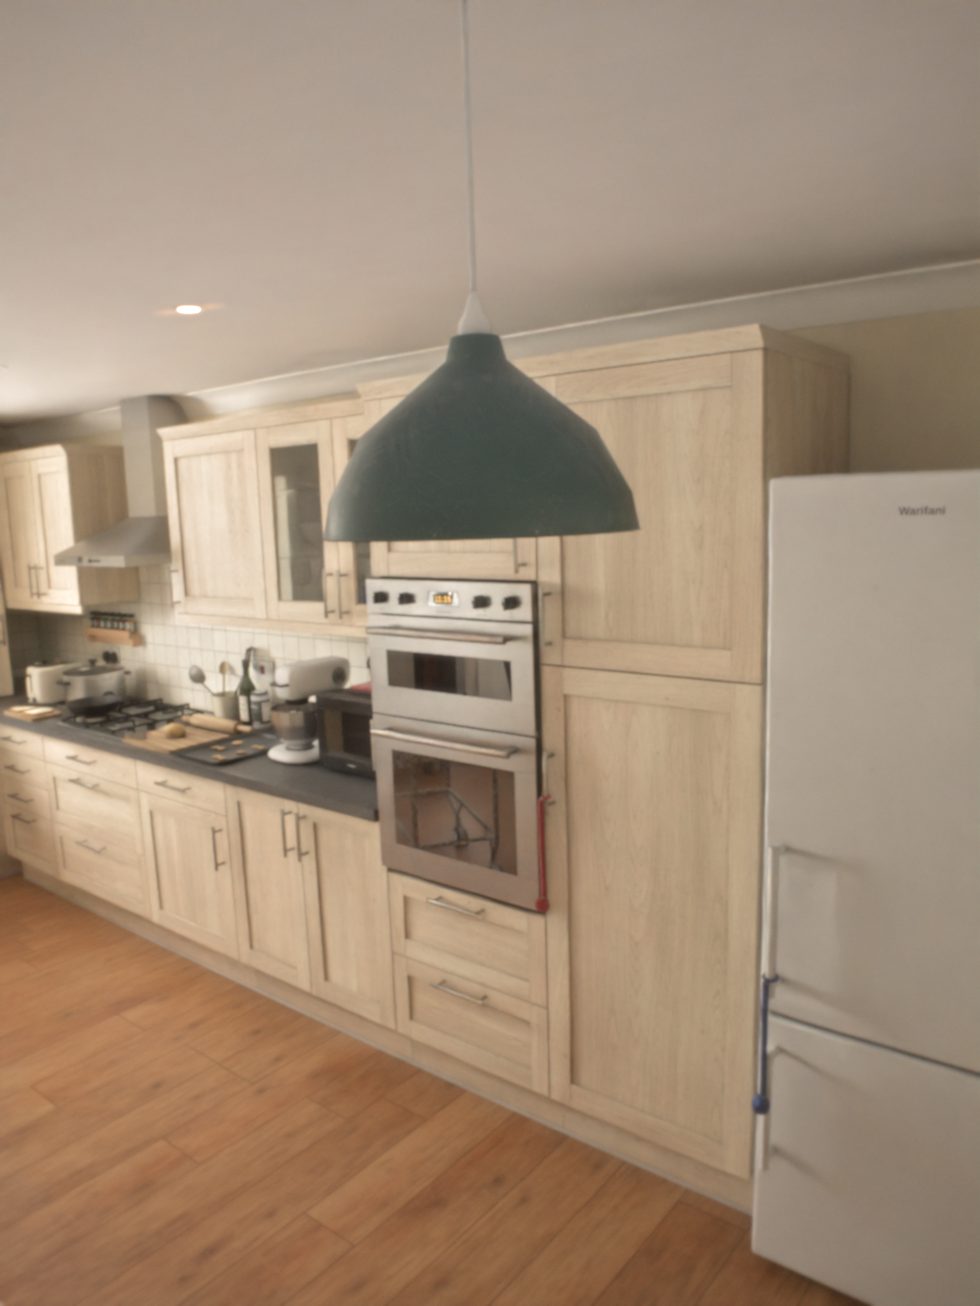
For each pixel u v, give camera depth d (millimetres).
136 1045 3212
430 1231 2328
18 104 1147
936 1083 1834
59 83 1099
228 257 1919
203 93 1153
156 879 3795
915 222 1800
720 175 1523
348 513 833
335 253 1926
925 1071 1845
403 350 3153
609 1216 2358
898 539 1740
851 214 1746
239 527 3533
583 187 1569
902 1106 1884
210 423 3509
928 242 1947
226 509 3568
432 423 811
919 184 1574
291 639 3928
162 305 2326
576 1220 2349
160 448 4069
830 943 1936
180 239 1775
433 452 798
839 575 1819
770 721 1952
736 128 1325
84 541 4146
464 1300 2108
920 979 1828
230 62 1074
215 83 1127
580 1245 2264
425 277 2160
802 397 2138
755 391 1971
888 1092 1899
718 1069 2274
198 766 3407
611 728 2329
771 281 2292
